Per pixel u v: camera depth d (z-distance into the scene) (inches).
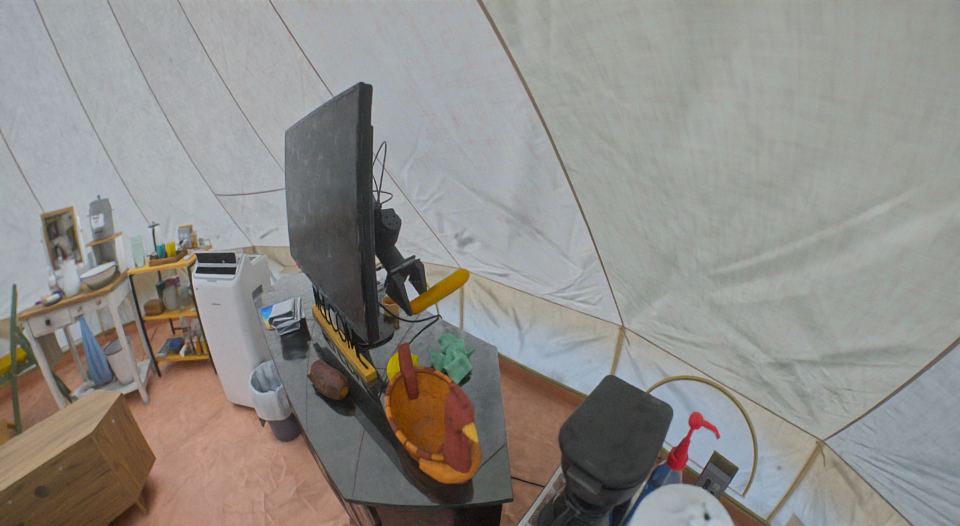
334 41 21.51
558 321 61.21
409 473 16.42
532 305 64.79
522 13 13.27
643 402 14.86
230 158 41.84
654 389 45.12
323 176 20.36
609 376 17.50
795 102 5.37
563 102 17.57
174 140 29.94
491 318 73.37
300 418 17.93
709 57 7.61
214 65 24.34
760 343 16.77
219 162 41.34
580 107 16.70
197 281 31.94
